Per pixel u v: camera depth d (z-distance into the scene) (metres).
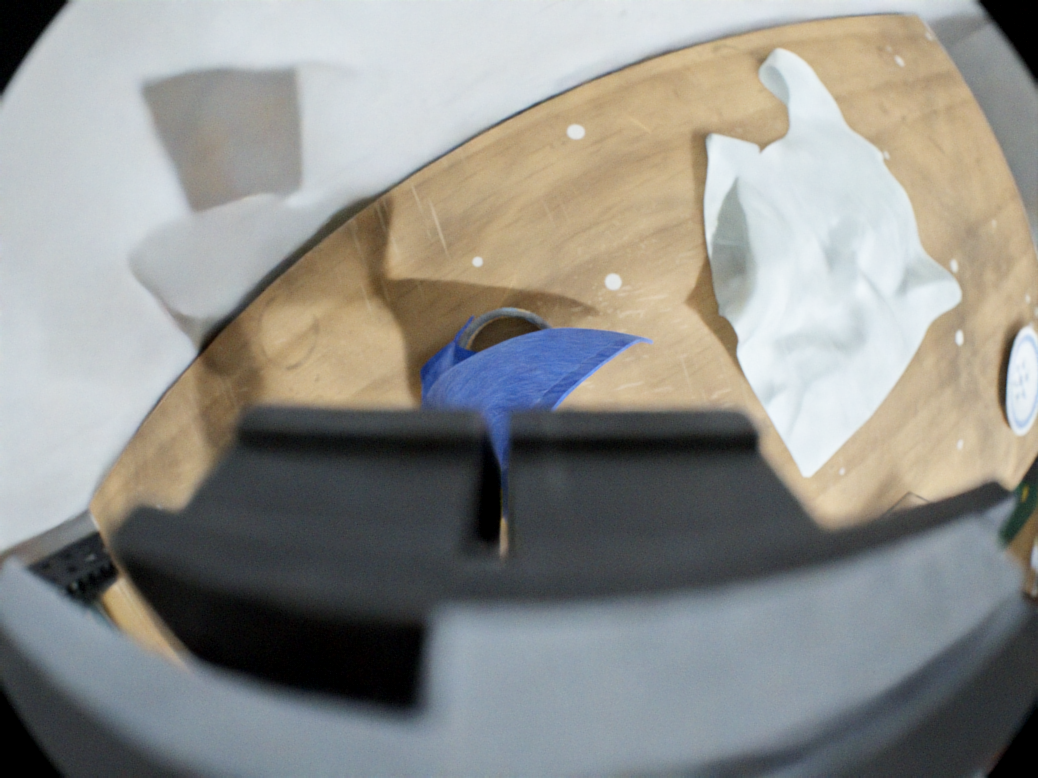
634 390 0.305
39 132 0.055
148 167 0.130
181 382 0.336
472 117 0.286
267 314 0.318
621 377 0.304
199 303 0.286
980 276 0.252
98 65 0.058
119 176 0.117
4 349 0.111
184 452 0.348
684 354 0.298
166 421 0.345
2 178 0.050
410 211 0.298
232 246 0.254
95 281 0.159
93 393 0.247
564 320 0.302
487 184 0.291
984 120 0.210
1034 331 0.245
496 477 0.078
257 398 0.330
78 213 0.110
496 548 0.076
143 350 0.271
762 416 0.299
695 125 0.271
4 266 0.080
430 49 0.185
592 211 0.289
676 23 0.241
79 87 0.058
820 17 0.252
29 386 0.155
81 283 0.148
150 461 0.356
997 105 0.325
